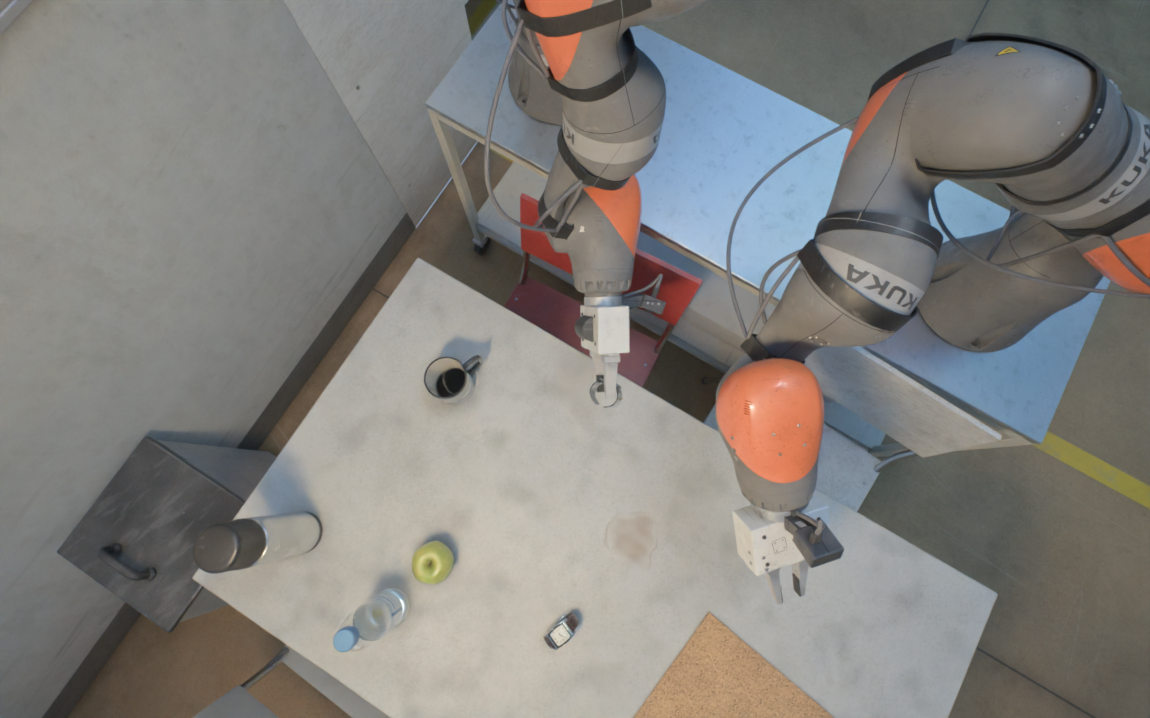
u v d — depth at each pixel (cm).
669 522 102.5
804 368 64.6
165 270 111.4
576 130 69.3
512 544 101.7
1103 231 66.1
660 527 102.3
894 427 115.9
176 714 162.2
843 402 119.8
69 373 104.3
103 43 81.2
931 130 55.8
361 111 138.9
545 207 84.8
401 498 103.5
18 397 97.8
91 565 120.3
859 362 105.6
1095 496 174.9
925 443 113.8
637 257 108.7
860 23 213.9
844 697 96.0
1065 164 52.4
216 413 149.9
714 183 114.3
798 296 63.8
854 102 206.3
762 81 208.4
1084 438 178.9
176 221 107.7
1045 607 167.9
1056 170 53.0
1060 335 107.0
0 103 74.2
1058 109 48.8
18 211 82.7
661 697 95.8
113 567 115.0
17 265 86.5
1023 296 90.9
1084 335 107.0
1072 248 84.9
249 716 104.3
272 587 100.2
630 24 57.0
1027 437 103.2
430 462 105.0
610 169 72.3
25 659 133.8
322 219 147.0
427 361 109.3
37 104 77.9
